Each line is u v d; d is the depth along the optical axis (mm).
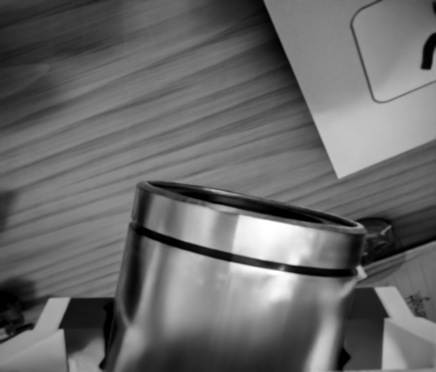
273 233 120
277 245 120
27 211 275
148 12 213
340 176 275
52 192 269
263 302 121
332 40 219
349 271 136
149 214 130
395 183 311
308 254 122
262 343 121
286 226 120
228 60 235
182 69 234
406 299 397
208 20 220
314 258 123
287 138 272
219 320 121
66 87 230
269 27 228
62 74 225
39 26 209
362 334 137
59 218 282
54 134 245
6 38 210
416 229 346
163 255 126
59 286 321
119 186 274
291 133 271
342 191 308
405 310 138
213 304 121
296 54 221
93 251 305
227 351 121
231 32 226
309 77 230
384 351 137
